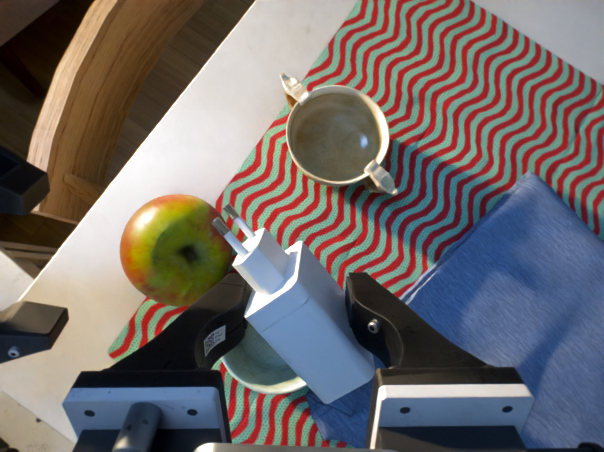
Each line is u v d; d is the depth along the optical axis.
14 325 0.171
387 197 0.312
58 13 1.139
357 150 0.311
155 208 0.239
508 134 0.328
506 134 0.328
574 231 0.302
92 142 0.358
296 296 0.149
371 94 0.327
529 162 0.325
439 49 0.338
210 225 0.246
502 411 0.108
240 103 0.321
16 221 1.033
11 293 0.557
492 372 0.113
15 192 0.132
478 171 0.321
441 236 0.310
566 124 0.333
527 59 0.341
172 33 0.424
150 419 0.102
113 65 0.356
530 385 0.288
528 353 0.289
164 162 0.309
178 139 0.312
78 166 0.343
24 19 0.879
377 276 0.302
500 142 0.326
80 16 1.141
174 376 0.112
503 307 0.294
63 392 0.277
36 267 0.610
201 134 0.314
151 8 0.370
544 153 0.327
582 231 0.303
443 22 0.343
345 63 0.331
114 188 0.303
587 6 0.355
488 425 0.112
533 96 0.336
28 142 1.070
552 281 0.300
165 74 1.126
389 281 0.302
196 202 0.249
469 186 0.319
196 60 1.138
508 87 0.336
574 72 0.342
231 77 0.324
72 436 0.272
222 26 1.161
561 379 0.289
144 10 0.362
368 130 0.309
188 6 0.418
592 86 0.340
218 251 0.249
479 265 0.298
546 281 0.300
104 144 0.380
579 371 0.290
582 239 0.302
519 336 0.291
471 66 0.336
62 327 0.183
